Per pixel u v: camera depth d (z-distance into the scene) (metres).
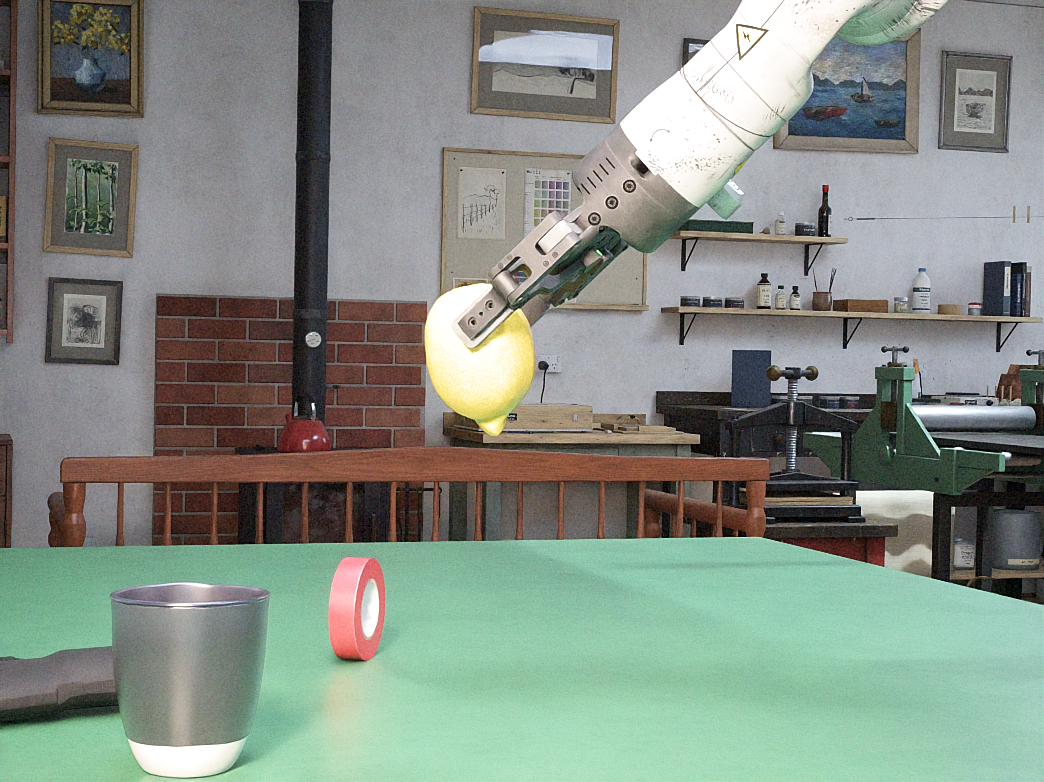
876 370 5.467
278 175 6.956
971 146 7.892
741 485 5.238
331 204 7.024
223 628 0.888
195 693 0.885
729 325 7.571
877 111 7.729
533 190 7.265
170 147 6.824
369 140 7.066
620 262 7.393
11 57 6.384
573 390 7.362
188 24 6.832
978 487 5.811
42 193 6.682
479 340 1.099
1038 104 8.013
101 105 6.721
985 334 7.960
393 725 1.038
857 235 7.748
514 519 7.298
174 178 6.832
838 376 7.738
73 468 4.083
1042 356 5.550
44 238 6.669
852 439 5.637
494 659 1.269
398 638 1.354
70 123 6.706
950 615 1.537
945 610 1.568
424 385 7.105
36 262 6.682
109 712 1.059
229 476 4.194
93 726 1.019
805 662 1.283
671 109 1.062
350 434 7.013
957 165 7.892
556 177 7.296
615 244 1.150
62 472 4.076
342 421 7.000
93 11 6.699
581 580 1.725
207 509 6.847
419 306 7.083
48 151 6.654
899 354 7.828
